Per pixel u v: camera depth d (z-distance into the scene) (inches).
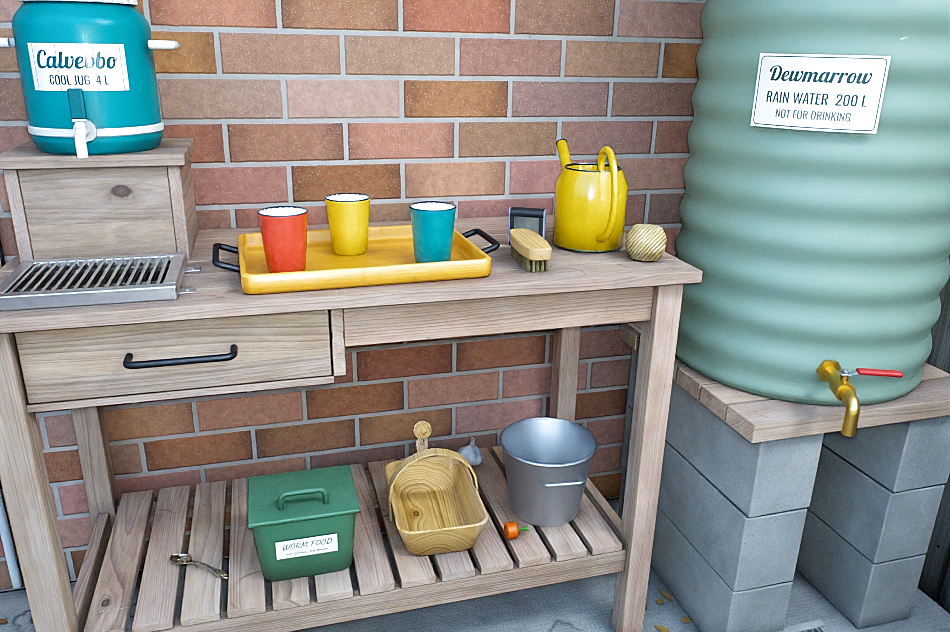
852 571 63.86
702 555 61.92
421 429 66.19
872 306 52.09
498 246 51.43
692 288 59.16
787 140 50.21
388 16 59.23
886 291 51.48
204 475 67.88
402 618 64.14
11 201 47.07
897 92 47.23
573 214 54.33
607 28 64.40
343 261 50.66
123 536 58.94
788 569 58.72
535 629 63.20
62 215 48.22
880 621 64.19
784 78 49.01
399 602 55.20
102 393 44.11
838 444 64.53
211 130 58.44
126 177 48.52
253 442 68.13
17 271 45.08
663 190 71.10
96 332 42.86
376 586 54.16
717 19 53.12
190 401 65.22
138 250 50.21
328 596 53.29
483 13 61.15
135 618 50.55
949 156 49.18
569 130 66.53
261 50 57.52
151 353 44.13
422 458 65.39
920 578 70.09
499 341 71.64
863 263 50.99
